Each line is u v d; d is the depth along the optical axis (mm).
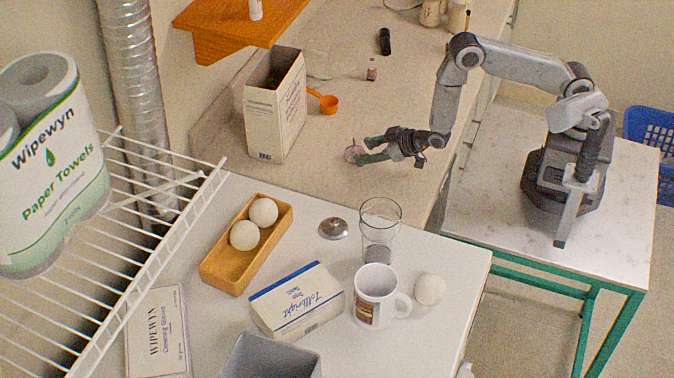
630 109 2978
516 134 1958
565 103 1101
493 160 1880
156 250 916
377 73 2061
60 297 1381
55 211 859
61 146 836
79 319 1470
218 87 1832
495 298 2585
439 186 1742
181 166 1754
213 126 1821
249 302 1326
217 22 1506
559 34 3103
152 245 1605
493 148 1915
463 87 2019
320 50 2139
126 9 1192
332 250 1508
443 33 2221
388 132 1674
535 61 1475
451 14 2180
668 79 3019
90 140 889
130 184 1543
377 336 1354
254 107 1665
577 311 2538
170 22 1517
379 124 1897
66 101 818
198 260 1483
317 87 2010
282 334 1296
